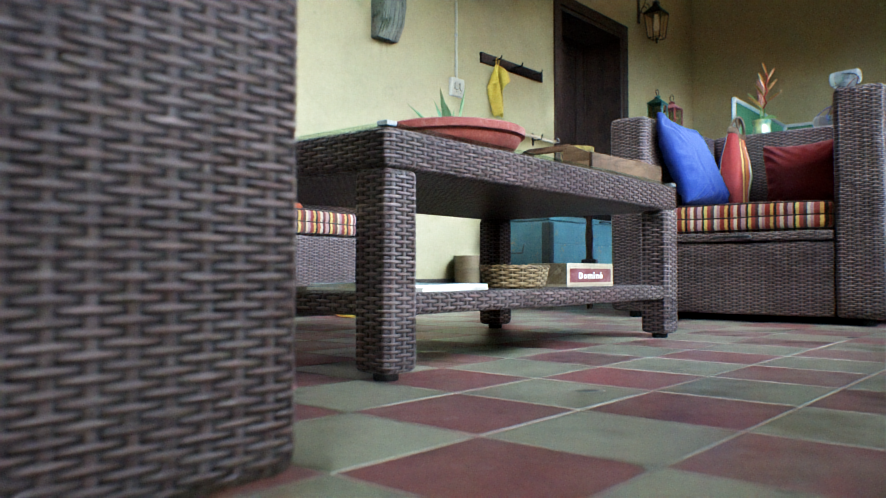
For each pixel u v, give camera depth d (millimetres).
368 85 4267
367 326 1176
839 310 2390
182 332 464
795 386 1131
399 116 4449
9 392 387
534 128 5494
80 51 419
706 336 2017
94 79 425
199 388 473
